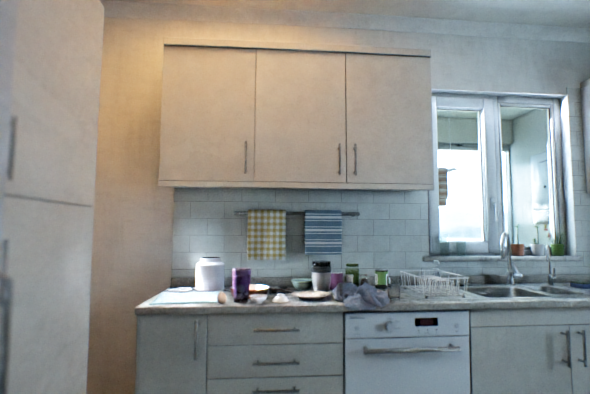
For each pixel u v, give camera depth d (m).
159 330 1.665
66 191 1.336
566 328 1.832
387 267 2.366
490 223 2.506
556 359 1.816
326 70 2.084
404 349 1.694
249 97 2.034
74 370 1.403
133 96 2.314
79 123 1.420
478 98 2.566
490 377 1.780
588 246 2.498
